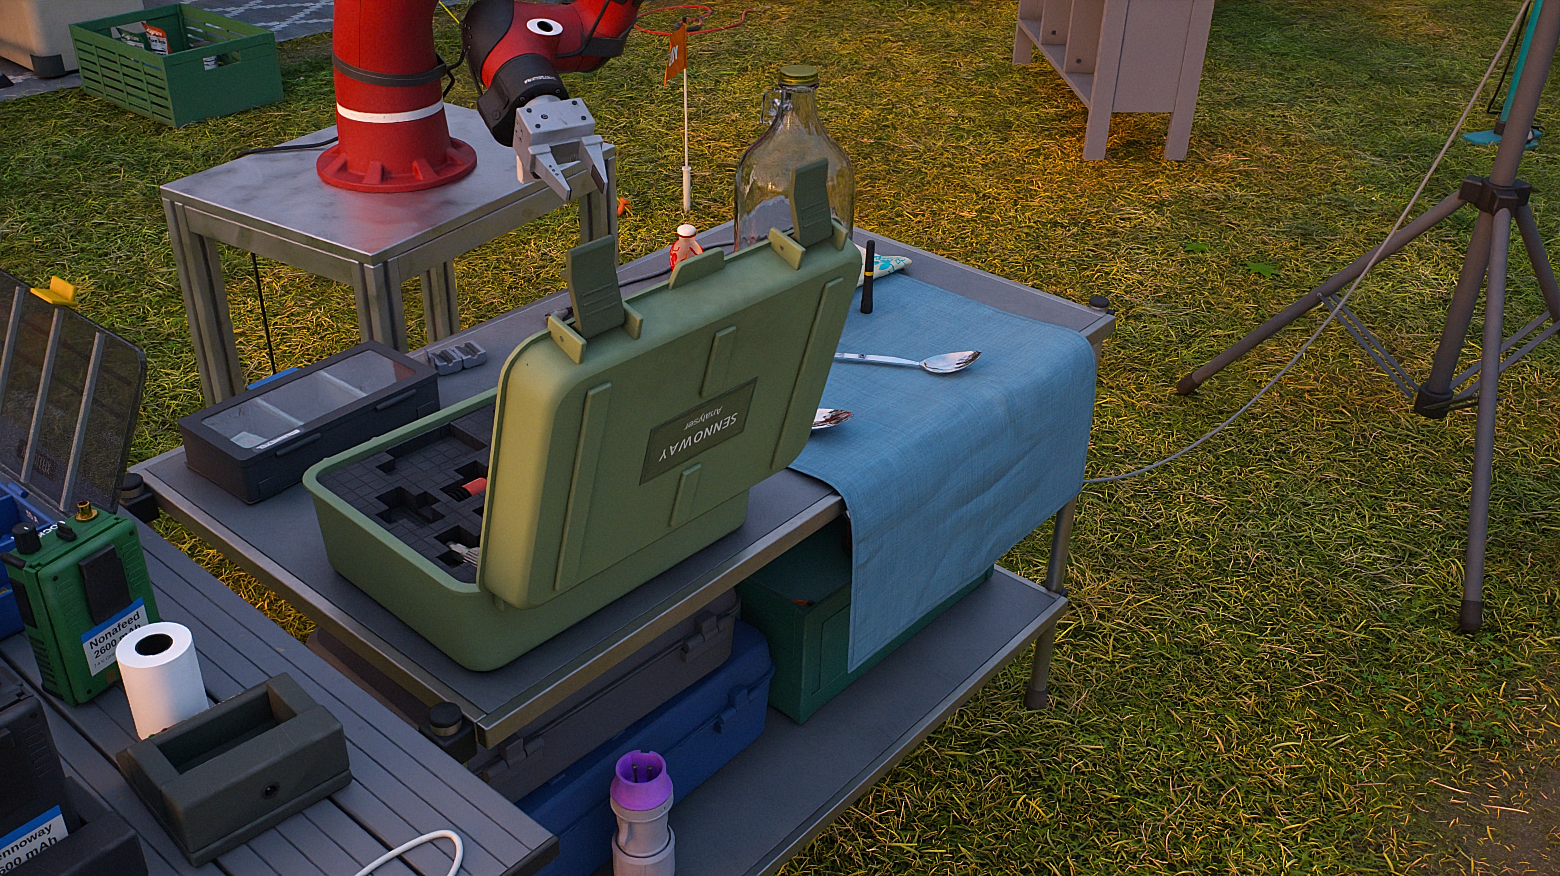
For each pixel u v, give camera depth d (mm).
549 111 1643
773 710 1585
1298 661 1989
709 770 1474
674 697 1399
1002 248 3235
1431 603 2120
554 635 1055
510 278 3019
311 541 1161
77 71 4167
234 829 717
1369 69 4546
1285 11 5195
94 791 757
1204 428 2552
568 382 815
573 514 899
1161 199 3526
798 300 957
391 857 721
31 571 762
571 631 1071
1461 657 2013
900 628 1388
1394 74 4493
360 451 1119
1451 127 4062
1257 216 3447
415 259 1706
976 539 1434
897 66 4441
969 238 3280
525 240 3189
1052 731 1857
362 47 1733
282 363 2665
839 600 1528
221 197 1775
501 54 1676
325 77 4147
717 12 4971
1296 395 2669
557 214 3297
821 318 990
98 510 810
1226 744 1845
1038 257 3196
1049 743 1837
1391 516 2321
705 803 1460
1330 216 3463
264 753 721
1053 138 3902
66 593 773
